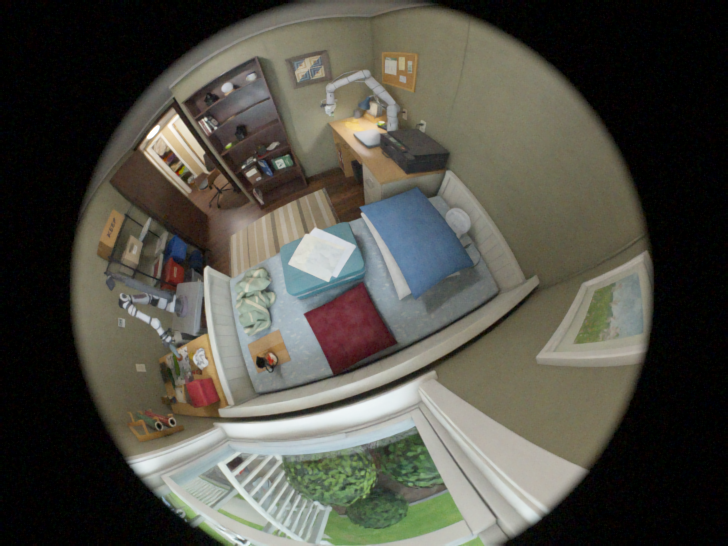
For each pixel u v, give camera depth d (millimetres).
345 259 909
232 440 426
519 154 420
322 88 882
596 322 107
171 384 657
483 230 954
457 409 266
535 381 182
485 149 605
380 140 1014
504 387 245
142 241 648
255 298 926
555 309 339
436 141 931
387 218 881
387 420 462
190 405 622
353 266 898
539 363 214
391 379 584
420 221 843
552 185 335
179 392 641
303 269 909
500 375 297
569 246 368
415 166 927
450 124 699
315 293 1003
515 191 583
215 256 1806
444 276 824
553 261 501
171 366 700
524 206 572
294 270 913
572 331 179
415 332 941
